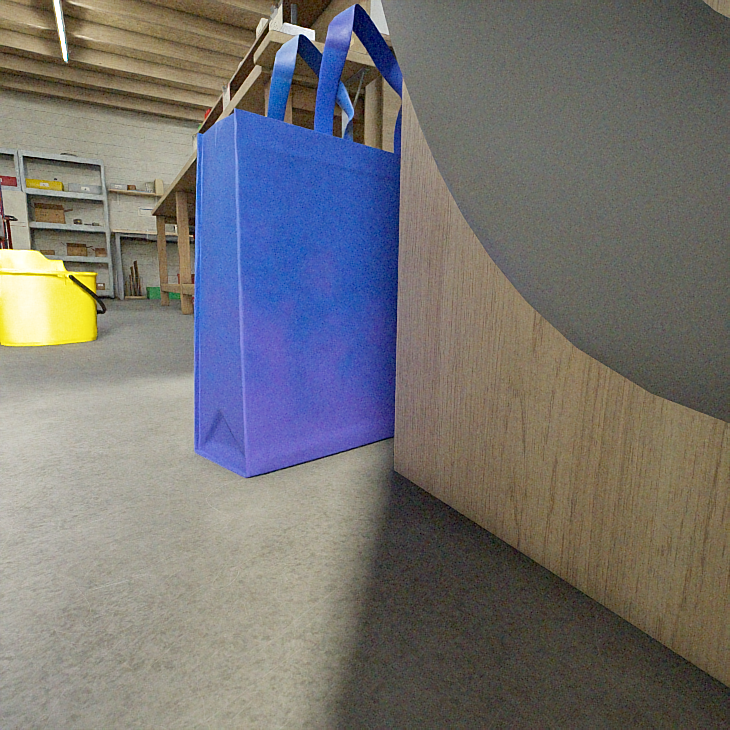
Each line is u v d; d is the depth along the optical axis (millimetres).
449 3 107
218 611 343
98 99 6282
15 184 6227
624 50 89
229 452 618
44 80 6017
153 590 366
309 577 382
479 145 106
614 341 93
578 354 358
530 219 98
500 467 437
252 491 539
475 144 107
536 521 404
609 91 87
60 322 1788
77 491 537
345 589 368
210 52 5132
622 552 338
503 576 387
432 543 434
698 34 87
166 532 450
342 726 256
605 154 85
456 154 115
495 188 105
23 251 1695
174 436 730
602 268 87
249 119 527
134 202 7148
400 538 442
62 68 5585
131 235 6565
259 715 262
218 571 389
